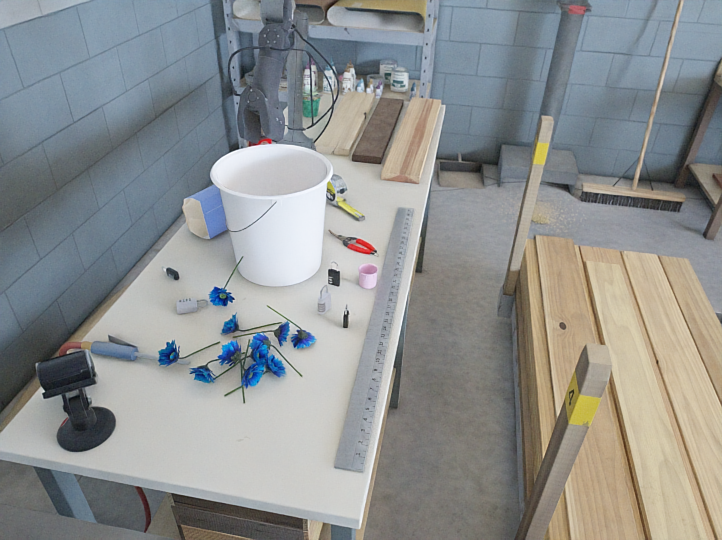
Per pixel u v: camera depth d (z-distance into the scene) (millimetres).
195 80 3242
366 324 1248
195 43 3184
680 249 3135
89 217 2447
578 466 1413
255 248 1277
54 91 2137
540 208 3470
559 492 1121
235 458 957
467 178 3772
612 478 1388
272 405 1053
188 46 3109
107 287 2649
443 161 3813
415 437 2044
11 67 1921
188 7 3053
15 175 2001
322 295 1258
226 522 1364
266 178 1421
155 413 1030
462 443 2029
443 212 3394
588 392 951
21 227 2062
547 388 1654
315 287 1352
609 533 1272
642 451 1456
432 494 1860
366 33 3169
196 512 1362
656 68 3420
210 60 3397
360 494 910
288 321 1248
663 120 3587
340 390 1089
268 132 1327
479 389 2243
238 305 1288
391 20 3343
